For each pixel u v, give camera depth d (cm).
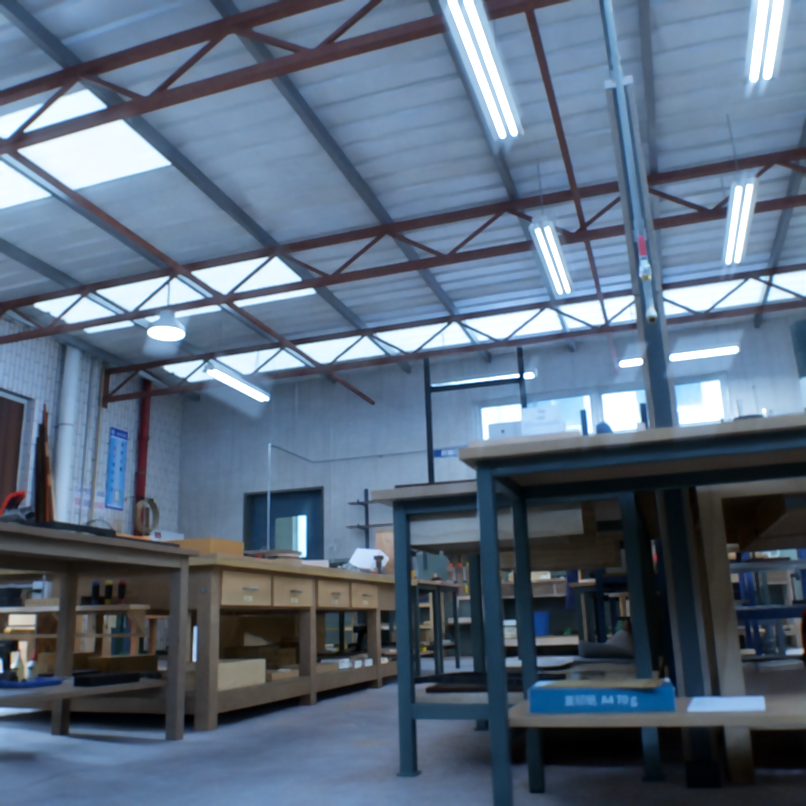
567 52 453.9
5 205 596.4
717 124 528.5
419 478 970.5
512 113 411.3
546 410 208.0
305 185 586.8
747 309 724.3
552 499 219.8
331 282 632.9
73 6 404.5
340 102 496.6
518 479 195.7
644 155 564.1
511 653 882.3
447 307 800.4
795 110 513.6
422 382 1001.4
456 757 239.9
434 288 753.5
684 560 196.8
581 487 201.2
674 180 563.5
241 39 421.4
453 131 526.7
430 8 417.2
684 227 667.3
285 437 1045.6
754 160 543.6
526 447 164.8
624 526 211.3
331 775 217.2
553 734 279.1
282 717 356.8
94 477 909.3
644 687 157.2
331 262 714.6
